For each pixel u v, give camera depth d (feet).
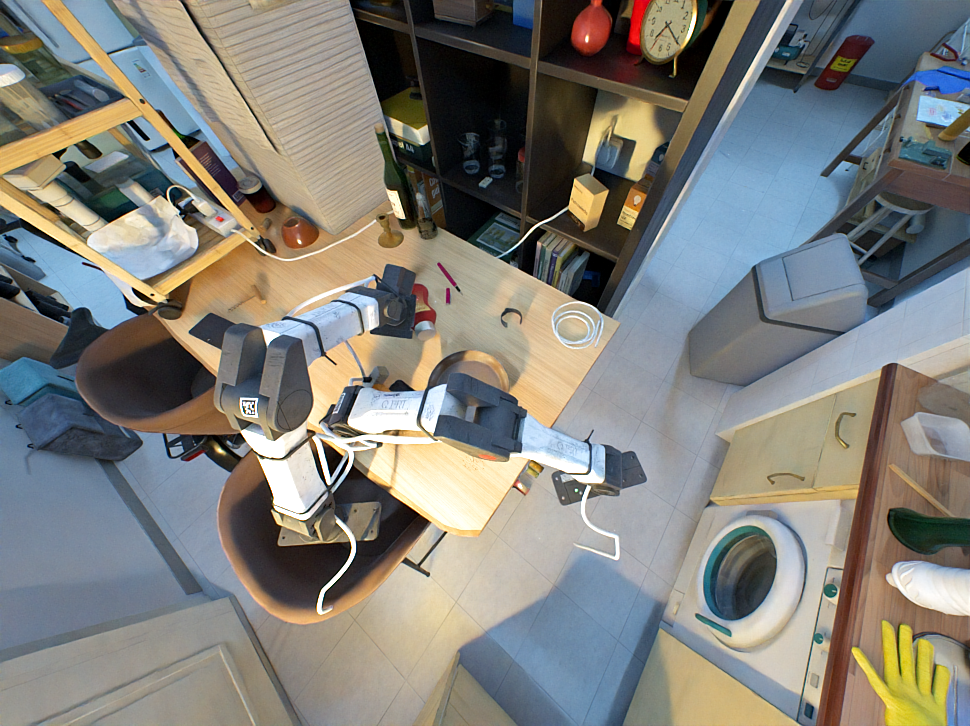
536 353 2.684
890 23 10.662
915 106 6.052
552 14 1.950
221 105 2.618
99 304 7.511
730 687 2.764
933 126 5.651
